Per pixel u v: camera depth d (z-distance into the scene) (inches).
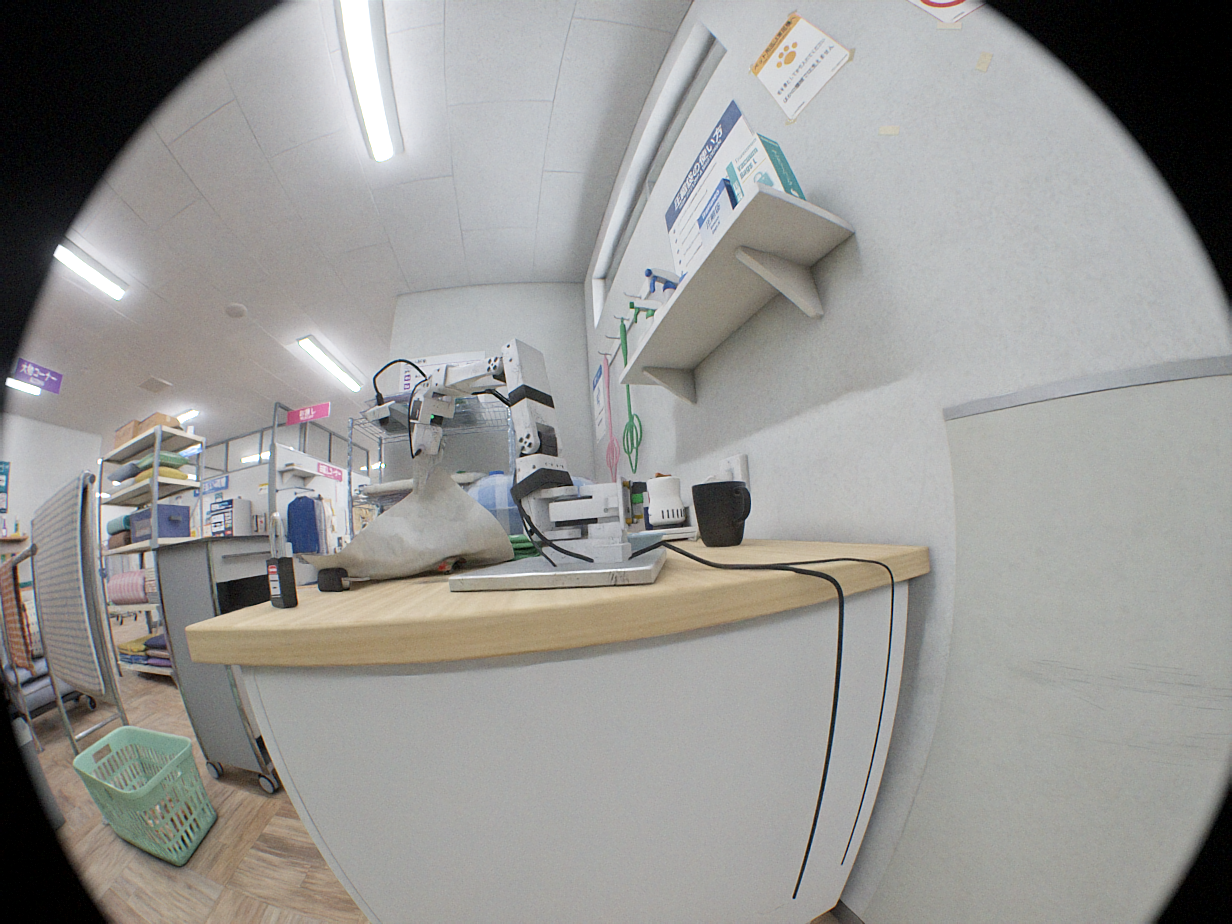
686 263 32.58
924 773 12.90
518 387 14.44
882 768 14.58
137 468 37.74
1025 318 6.75
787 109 12.37
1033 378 7.33
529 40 16.00
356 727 8.43
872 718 13.87
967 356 10.06
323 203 34.87
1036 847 5.23
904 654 15.34
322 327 77.13
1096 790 3.61
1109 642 4.90
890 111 6.54
